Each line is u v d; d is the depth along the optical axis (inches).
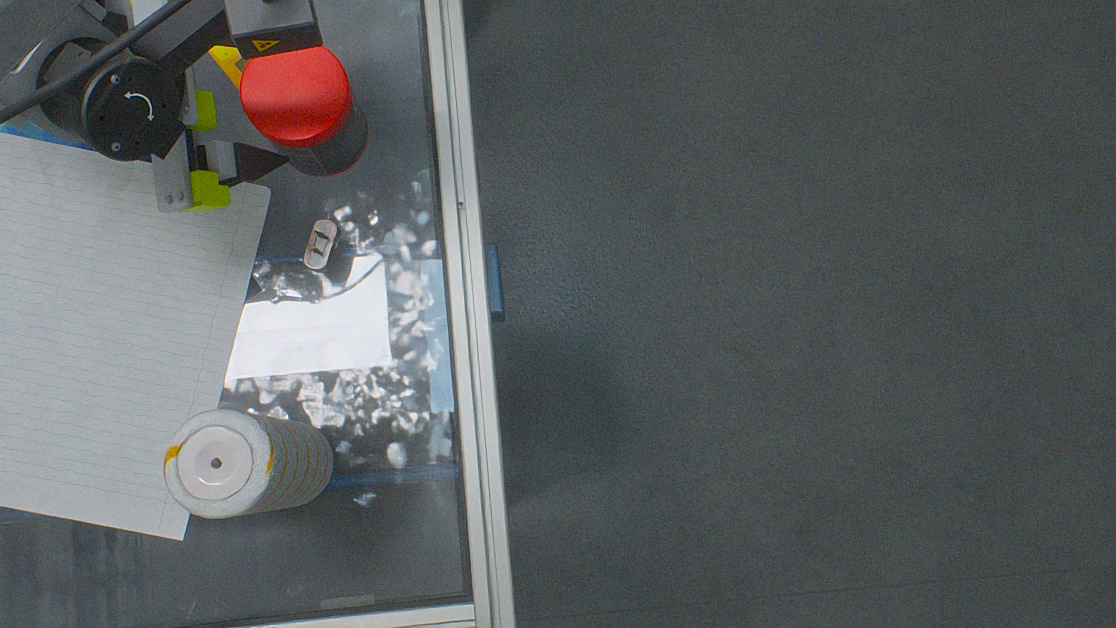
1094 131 64.23
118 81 20.86
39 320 30.66
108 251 30.99
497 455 29.86
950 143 63.97
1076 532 60.62
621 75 64.27
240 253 31.03
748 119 63.98
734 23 64.89
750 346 61.89
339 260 31.09
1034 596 60.04
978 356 62.04
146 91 21.51
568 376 61.43
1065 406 61.69
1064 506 60.82
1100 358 62.15
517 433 60.88
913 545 60.33
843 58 64.67
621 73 64.29
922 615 59.76
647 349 61.75
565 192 63.10
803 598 59.78
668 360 61.68
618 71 64.30
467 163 31.14
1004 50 64.91
